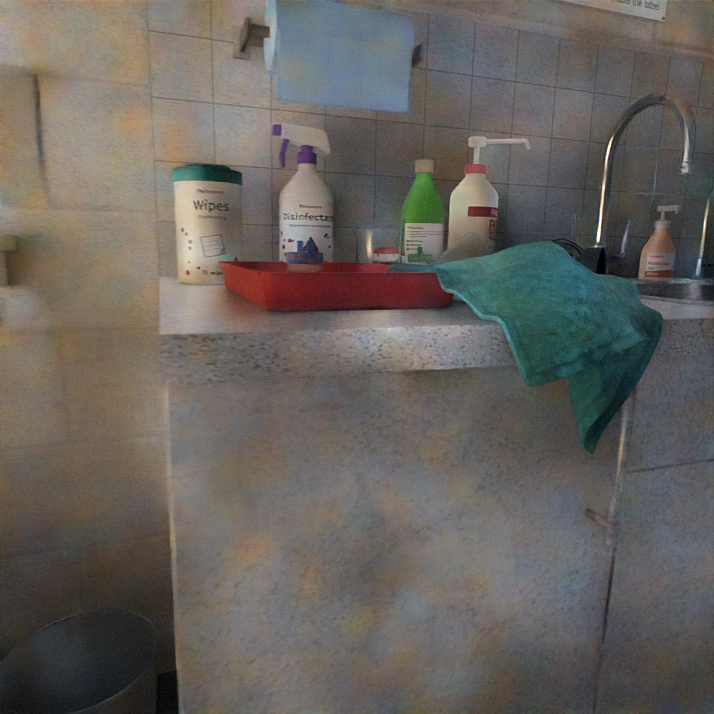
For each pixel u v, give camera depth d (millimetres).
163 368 408
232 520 490
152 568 1074
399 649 579
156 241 962
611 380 507
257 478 490
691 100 1273
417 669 593
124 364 983
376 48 893
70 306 937
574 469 612
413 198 1007
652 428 639
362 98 901
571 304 515
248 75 951
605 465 626
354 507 528
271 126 980
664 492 667
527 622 633
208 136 949
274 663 532
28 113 864
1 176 869
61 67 867
